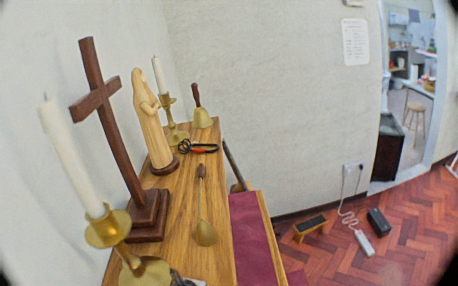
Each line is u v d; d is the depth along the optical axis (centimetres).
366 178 168.2
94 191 20.3
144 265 27.3
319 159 156.0
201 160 53.6
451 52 121.4
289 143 149.0
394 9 354.5
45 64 23.8
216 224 35.5
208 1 110.6
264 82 131.4
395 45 341.4
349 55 125.5
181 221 37.2
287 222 176.9
